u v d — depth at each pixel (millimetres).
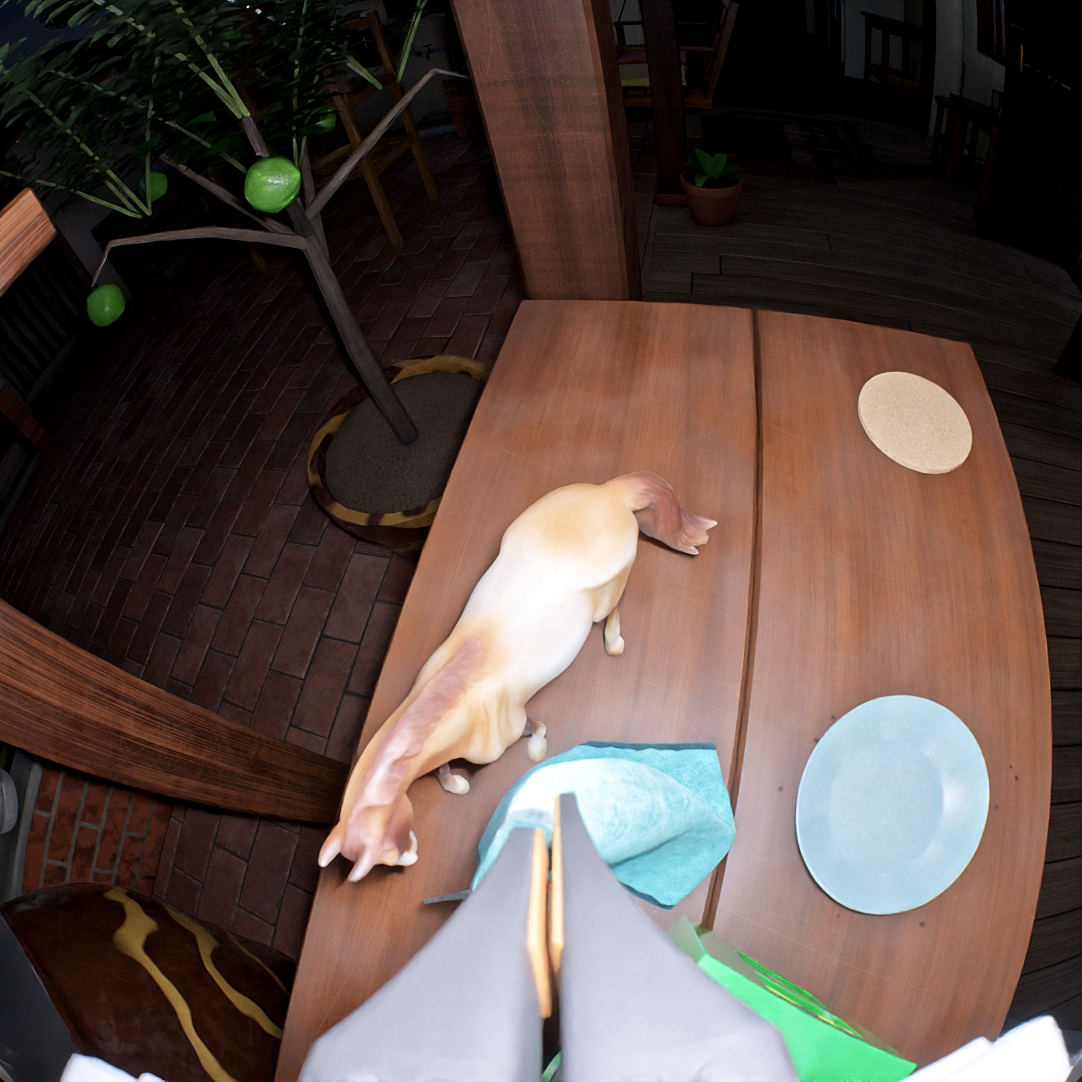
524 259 561
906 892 202
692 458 376
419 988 54
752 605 322
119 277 2741
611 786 148
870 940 202
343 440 1122
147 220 2378
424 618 349
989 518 307
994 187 1476
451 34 2650
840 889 211
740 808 258
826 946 208
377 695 328
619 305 475
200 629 1359
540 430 412
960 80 1879
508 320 1763
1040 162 1236
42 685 293
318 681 1221
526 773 271
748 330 433
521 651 205
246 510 1549
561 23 320
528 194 487
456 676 184
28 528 1839
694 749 274
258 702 1216
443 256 2089
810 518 336
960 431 340
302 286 2219
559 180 466
